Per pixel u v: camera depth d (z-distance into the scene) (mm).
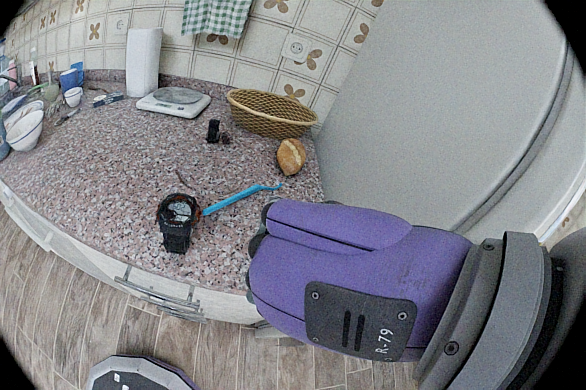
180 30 427
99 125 317
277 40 480
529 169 70
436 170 187
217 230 269
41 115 185
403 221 59
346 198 387
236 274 232
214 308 470
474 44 114
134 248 199
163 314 734
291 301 68
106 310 585
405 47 257
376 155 318
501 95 94
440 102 186
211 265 229
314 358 807
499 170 104
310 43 478
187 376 516
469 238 126
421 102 222
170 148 352
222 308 453
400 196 241
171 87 502
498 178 105
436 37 178
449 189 164
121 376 291
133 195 250
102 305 589
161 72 523
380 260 52
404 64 262
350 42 471
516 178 88
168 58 491
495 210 104
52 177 183
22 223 179
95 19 286
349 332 51
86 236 171
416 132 229
